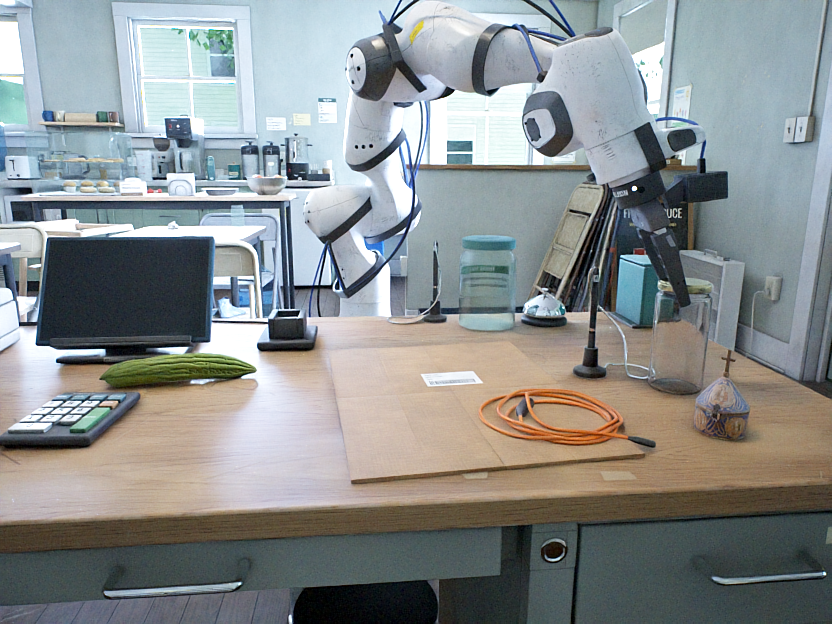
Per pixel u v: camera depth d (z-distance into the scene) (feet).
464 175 12.525
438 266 3.762
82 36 17.208
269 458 2.041
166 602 4.956
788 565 2.046
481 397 2.551
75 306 3.060
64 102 17.548
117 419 2.347
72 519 1.690
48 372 2.873
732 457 2.064
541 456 2.034
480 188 12.618
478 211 12.724
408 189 4.379
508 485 1.875
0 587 1.781
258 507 1.748
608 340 3.452
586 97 2.399
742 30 11.576
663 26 14.507
